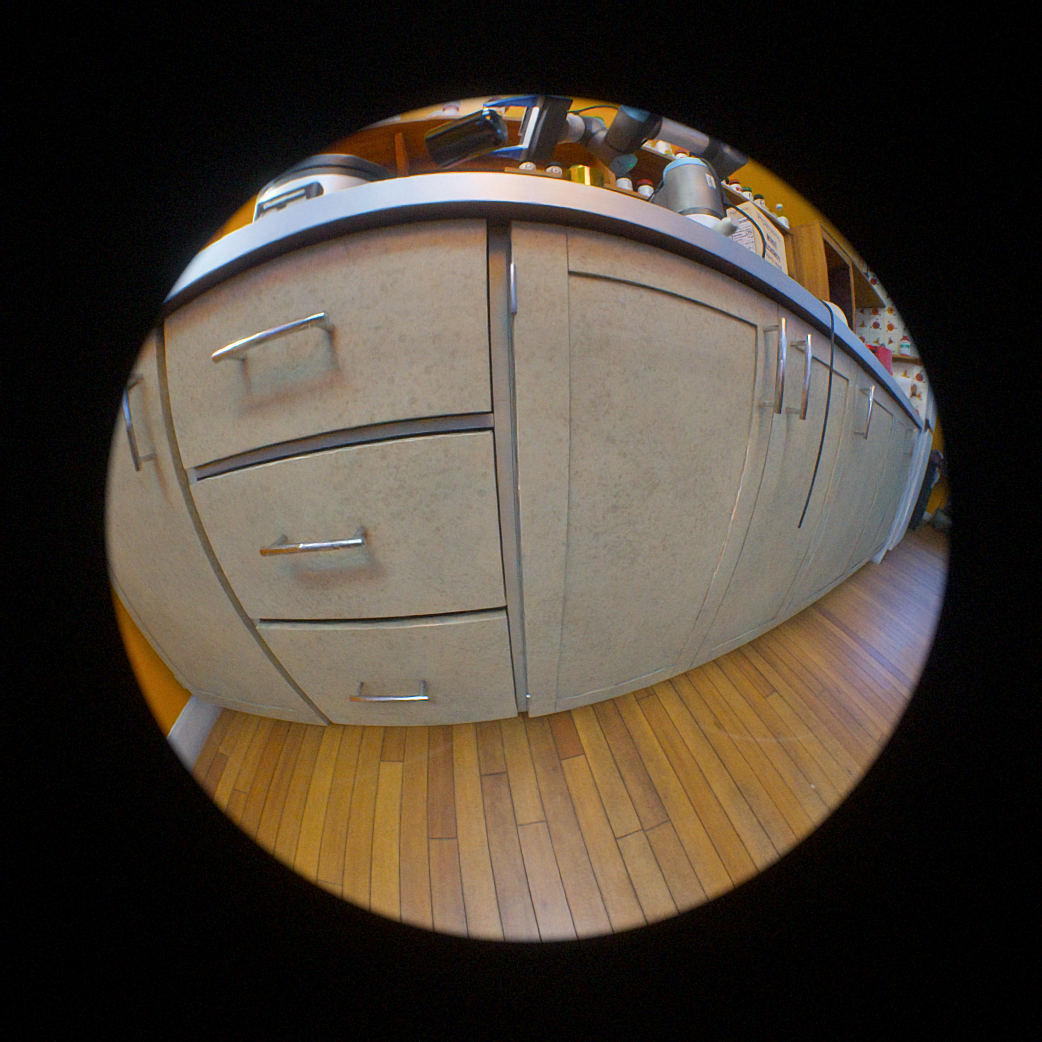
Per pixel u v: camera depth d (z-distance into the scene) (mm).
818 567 555
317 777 350
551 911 171
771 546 431
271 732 409
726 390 280
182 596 235
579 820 335
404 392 220
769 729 414
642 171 418
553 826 327
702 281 213
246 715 422
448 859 257
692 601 429
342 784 355
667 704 559
